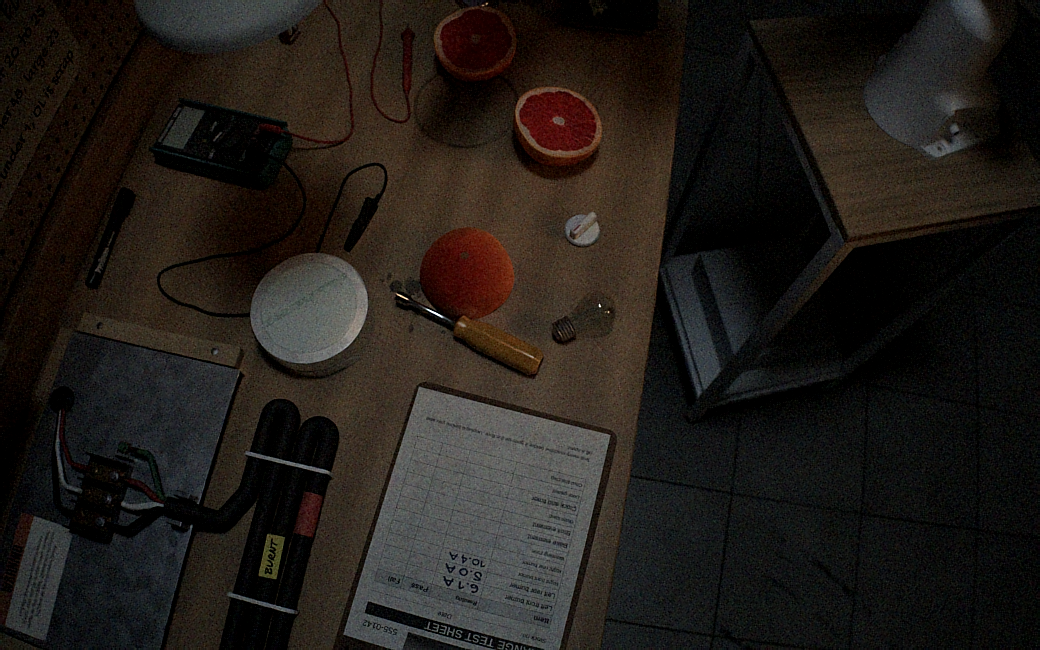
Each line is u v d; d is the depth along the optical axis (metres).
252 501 0.773
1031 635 1.556
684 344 1.688
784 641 1.564
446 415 0.820
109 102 0.880
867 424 1.761
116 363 0.815
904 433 1.753
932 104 0.894
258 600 0.722
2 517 0.744
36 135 0.753
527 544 0.770
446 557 0.762
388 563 0.758
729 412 1.767
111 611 0.709
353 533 0.773
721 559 1.634
